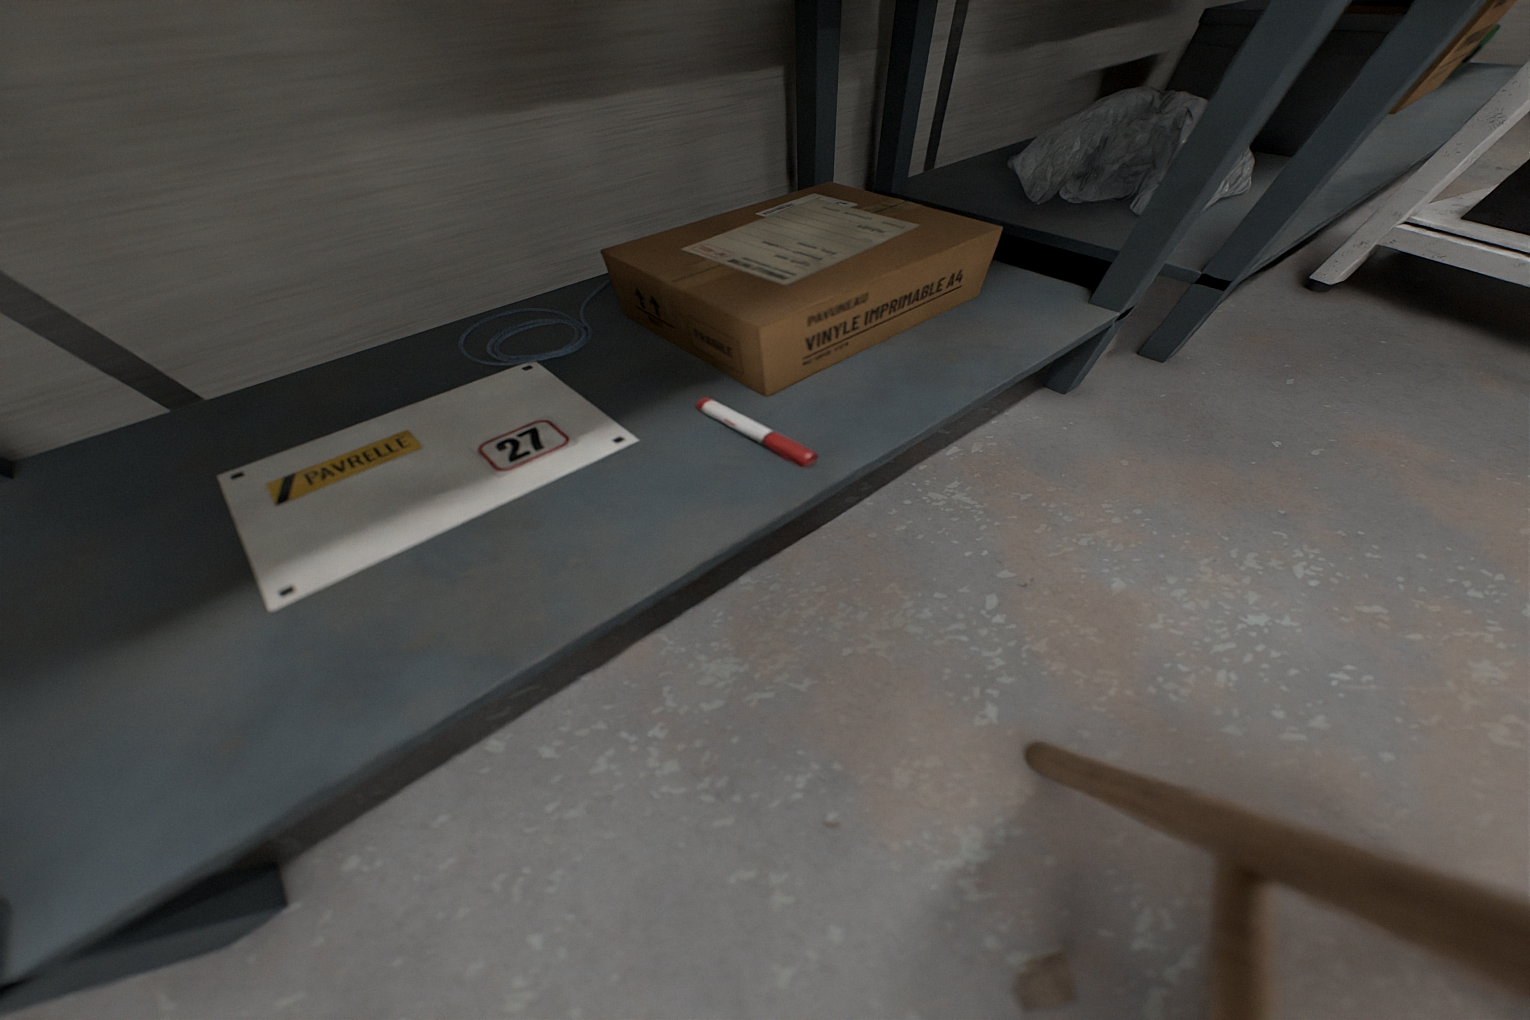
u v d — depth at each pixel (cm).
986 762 41.2
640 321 60.3
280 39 42.3
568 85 56.2
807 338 48.0
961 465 63.8
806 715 44.1
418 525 41.0
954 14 79.3
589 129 60.5
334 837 39.2
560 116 57.8
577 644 34.8
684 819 39.2
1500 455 62.0
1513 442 63.4
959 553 54.9
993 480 62.0
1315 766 40.2
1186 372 75.2
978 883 36.0
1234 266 63.0
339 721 30.9
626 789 40.8
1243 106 41.8
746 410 49.7
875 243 53.2
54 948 24.2
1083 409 70.3
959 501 59.9
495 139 55.7
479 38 49.4
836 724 43.6
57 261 43.4
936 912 35.1
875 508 59.6
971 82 91.5
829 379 52.7
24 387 47.4
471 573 37.9
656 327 58.2
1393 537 54.5
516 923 35.4
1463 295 87.2
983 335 57.4
